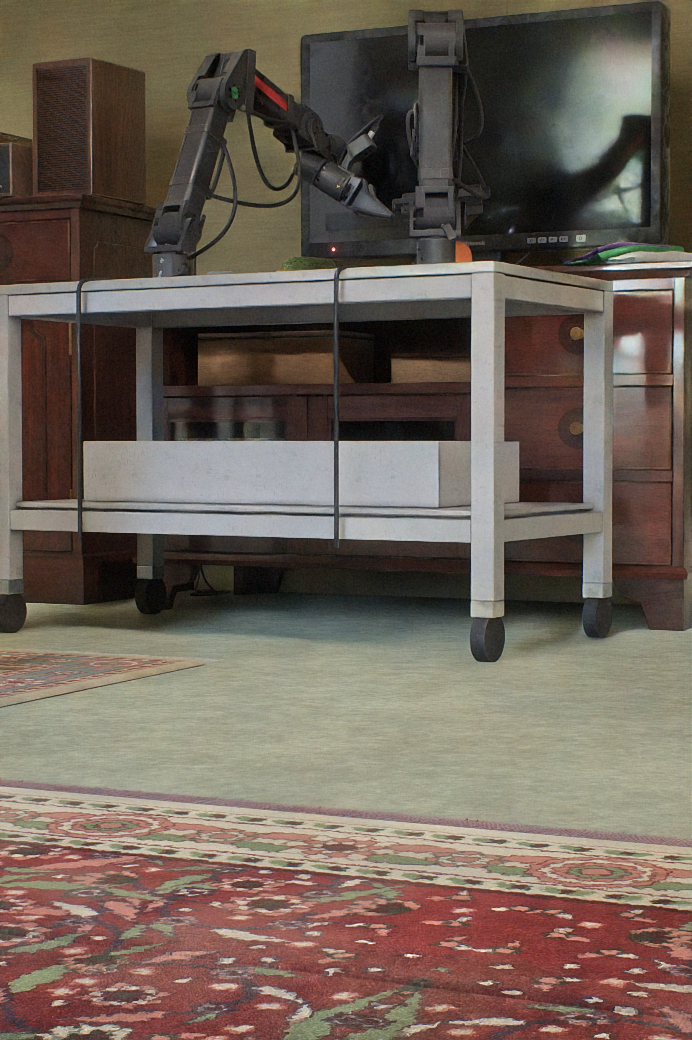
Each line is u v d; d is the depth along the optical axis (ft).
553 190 12.145
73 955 4.038
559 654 9.865
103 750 6.846
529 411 11.379
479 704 8.018
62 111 13.010
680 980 3.843
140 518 10.440
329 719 7.594
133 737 7.142
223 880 4.717
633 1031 3.517
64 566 12.865
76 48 14.501
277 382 12.560
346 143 12.723
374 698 8.205
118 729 7.339
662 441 11.053
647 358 11.072
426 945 4.110
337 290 9.698
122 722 7.519
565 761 6.604
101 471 10.872
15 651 9.796
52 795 5.837
